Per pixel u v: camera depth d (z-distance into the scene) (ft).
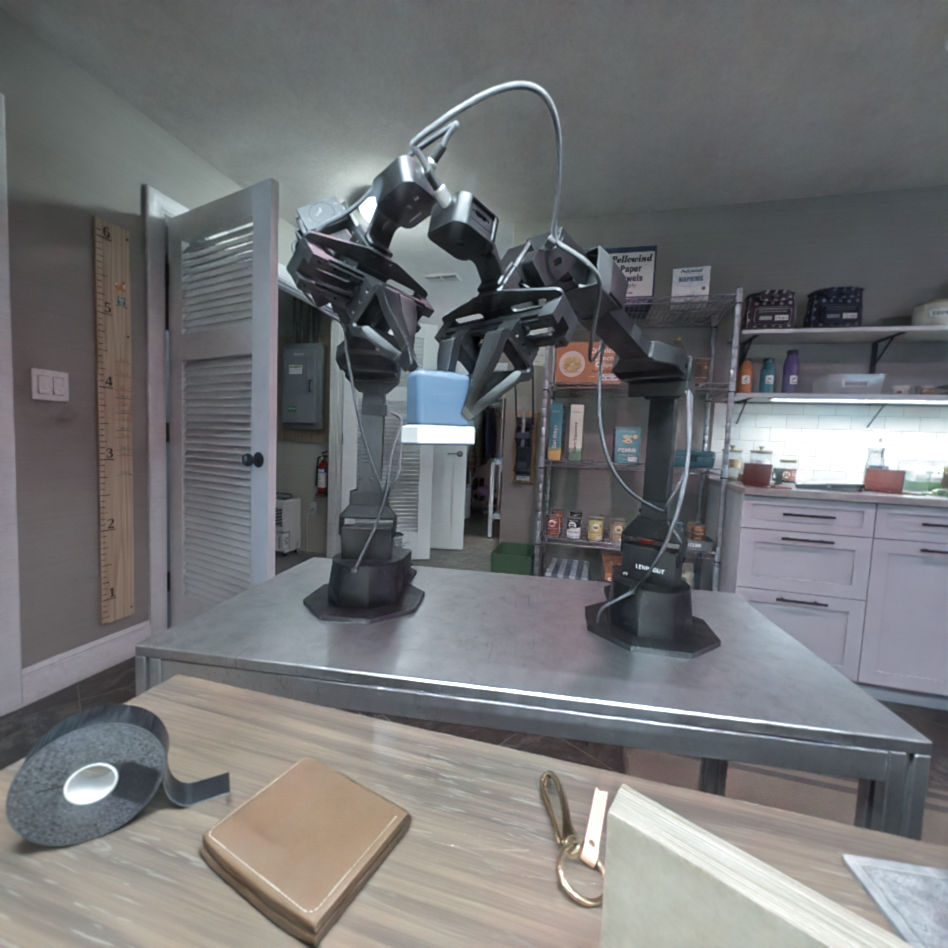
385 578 2.473
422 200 1.264
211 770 1.208
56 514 5.485
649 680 1.850
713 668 1.977
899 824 1.574
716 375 8.033
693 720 1.633
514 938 0.829
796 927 0.553
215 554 6.403
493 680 1.797
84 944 0.789
